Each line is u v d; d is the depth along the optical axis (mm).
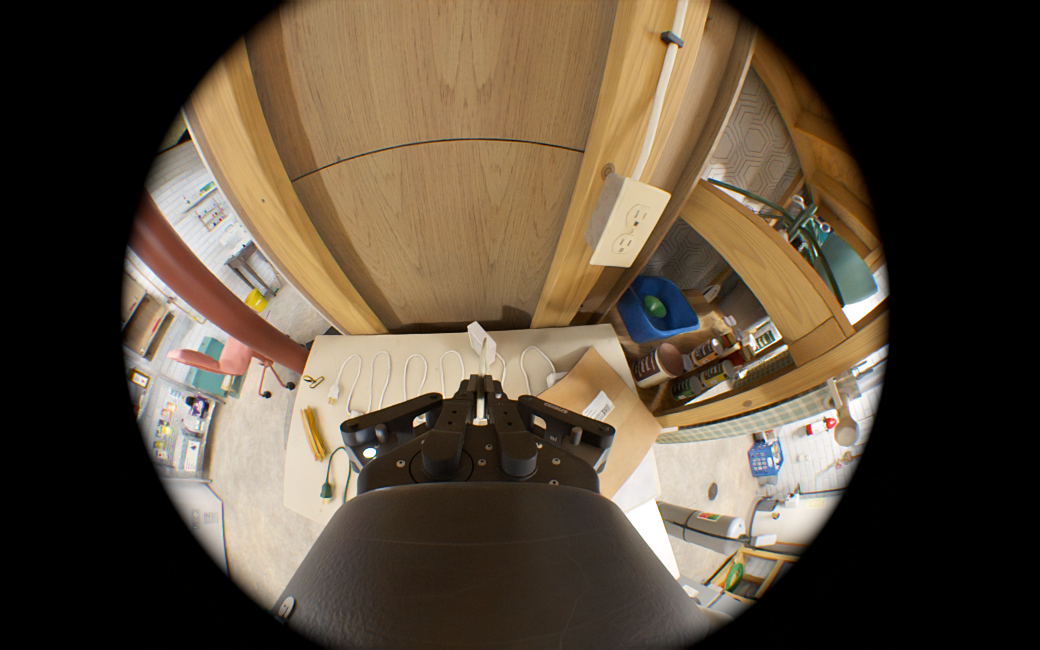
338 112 98
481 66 98
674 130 154
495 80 113
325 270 227
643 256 378
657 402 539
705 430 268
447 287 396
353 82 76
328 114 94
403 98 113
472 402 99
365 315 353
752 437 724
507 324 557
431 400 91
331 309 304
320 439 226
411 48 66
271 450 548
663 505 568
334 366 330
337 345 362
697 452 797
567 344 419
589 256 272
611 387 355
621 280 472
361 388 314
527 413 97
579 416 81
